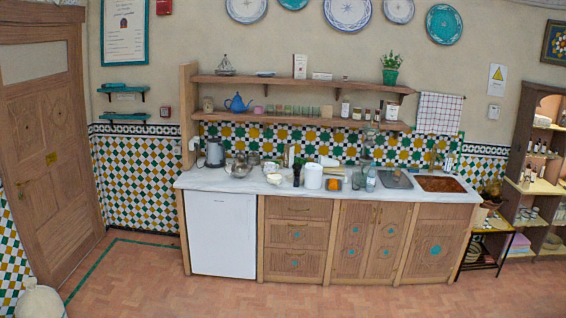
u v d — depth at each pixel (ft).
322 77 8.306
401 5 7.880
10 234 5.949
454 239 8.124
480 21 7.803
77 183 8.873
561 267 8.830
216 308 7.882
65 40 7.585
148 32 8.502
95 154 9.846
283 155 9.538
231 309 7.892
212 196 8.031
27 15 5.907
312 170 7.726
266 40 8.492
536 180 8.941
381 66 8.534
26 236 6.425
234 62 8.741
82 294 7.615
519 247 9.122
